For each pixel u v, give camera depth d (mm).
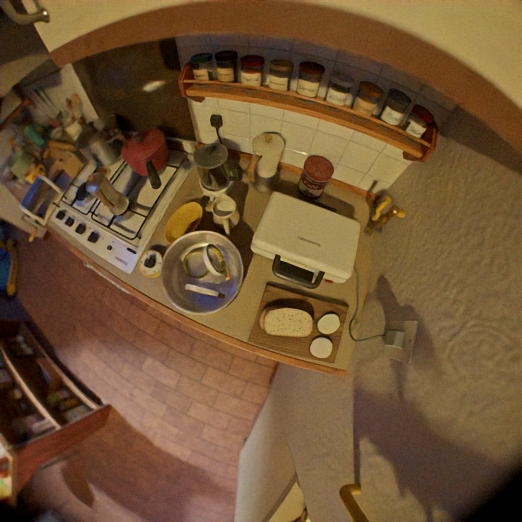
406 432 137
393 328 306
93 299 1310
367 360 344
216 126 575
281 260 497
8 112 618
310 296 491
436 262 260
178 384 1057
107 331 1202
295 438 406
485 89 52
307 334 411
